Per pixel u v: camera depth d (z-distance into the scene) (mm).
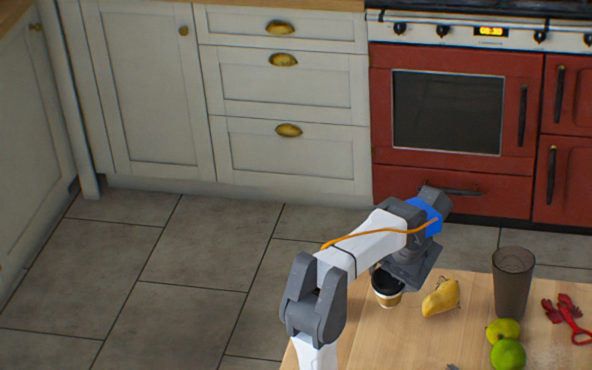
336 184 3966
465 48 3486
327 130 3823
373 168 3829
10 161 3670
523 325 2289
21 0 3562
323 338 1726
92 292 3827
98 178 4353
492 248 3903
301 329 1750
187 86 3830
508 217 3840
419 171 3795
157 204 4202
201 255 3954
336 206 4123
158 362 3545
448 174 3777
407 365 2217
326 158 3911
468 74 3509
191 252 3970
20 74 3678
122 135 4031
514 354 2133
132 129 4013
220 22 3646
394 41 3511
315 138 3855
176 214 4147
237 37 3660
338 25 3559
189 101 3869
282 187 4027
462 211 3866
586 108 3496
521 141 3564
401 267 2018
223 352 3569
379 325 2310
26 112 3745
